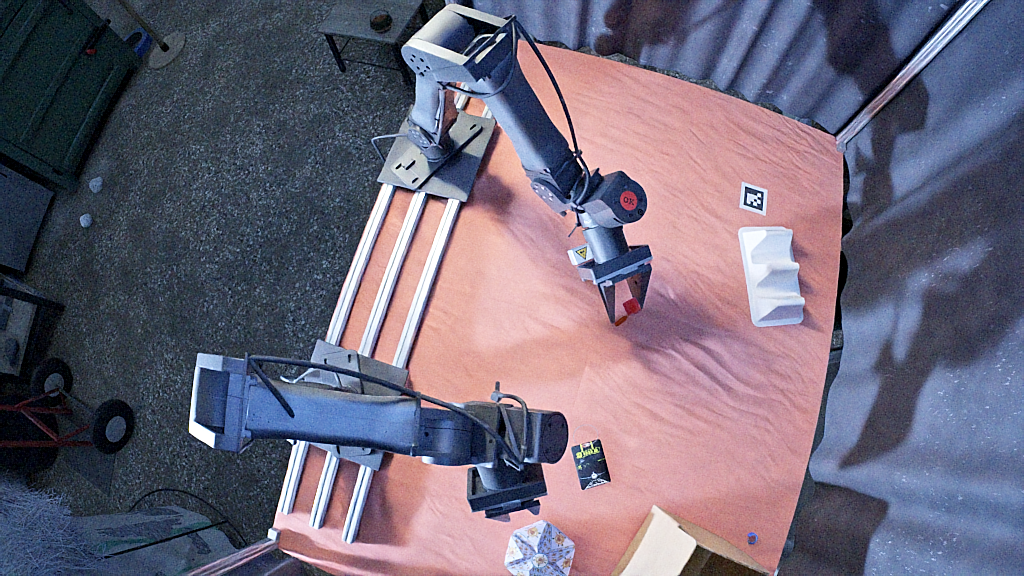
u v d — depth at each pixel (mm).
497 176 926
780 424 802
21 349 1518
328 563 770
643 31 885
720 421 810
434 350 855
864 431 664
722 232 888
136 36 2119
